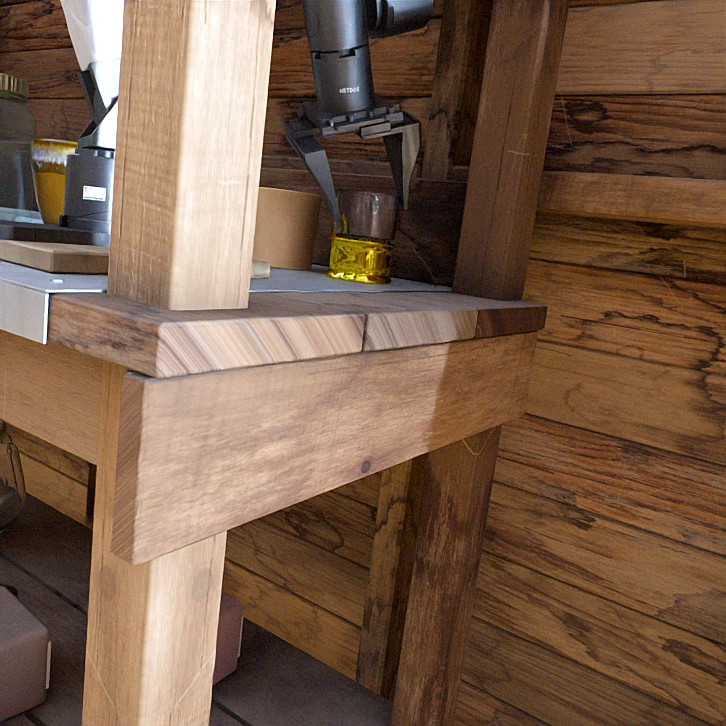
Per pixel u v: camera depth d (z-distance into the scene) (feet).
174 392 1.124
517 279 2.391
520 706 2.955
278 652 3.132
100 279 1.442
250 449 1.305
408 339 1.660
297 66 3.400
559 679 2.845
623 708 2.701
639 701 2.664
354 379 1.549
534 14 2.178
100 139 1.690
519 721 2.957
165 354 1.060
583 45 2.607
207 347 1.129
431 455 2.507
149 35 1.159
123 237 1.236
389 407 1.701
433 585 2.540
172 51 1.129
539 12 2.168
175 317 1.107
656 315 2.529
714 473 2.450
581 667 2.791
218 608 1.430
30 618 2.621
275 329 1.258
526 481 2.861
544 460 2.810
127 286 1.239
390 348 1.614
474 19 2.566
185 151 1.141
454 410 2.012
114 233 1.250
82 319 1.157
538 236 2.765
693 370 2.477
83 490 4.723
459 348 1.959
